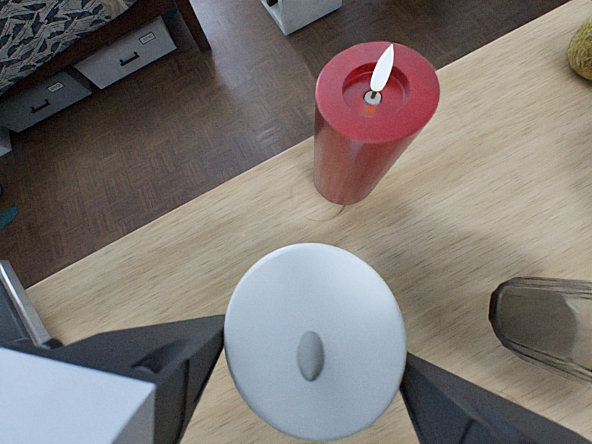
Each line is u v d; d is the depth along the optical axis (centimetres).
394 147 12.4
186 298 24.0
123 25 105.3
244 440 20.4
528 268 20.7
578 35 21.9
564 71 24.4
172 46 128.1
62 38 96.8
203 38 122.3
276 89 117.3
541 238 21.1
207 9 137.0
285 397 7.7
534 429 5.3
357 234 23.3
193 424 21.2
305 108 112.7
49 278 26.6
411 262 22.0
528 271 20.6
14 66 96.7
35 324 24.6
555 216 21.3
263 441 20.2
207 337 7.4
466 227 22.1
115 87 132.0
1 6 82.8
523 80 24.8
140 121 123.8
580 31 21.9
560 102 23.7
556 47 25.2
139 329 7.0
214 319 9.4
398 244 22.6
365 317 8.0
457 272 21.3
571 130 22.9
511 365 19.2
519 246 21.2
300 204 24.8
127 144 121.4
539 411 18.2
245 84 120.6
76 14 92.5
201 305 23.6
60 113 132.9
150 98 126.7
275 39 125.0
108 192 116.1
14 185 125.1
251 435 20.4
